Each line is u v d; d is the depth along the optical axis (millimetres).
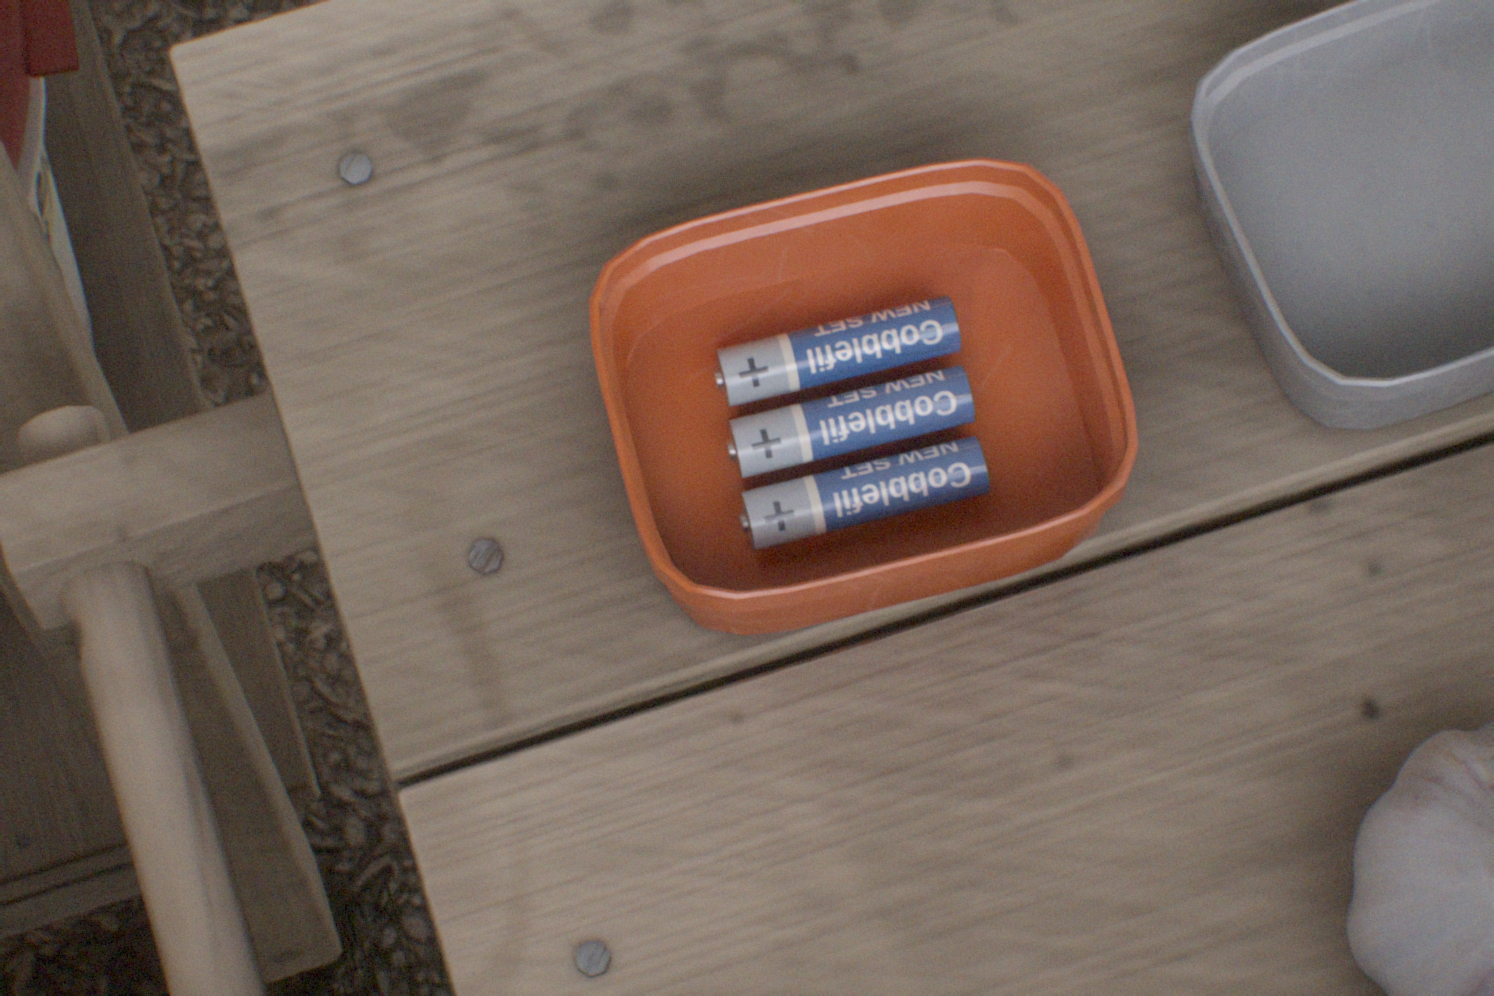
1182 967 716
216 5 1721
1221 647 737
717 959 718
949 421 739
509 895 722
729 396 741
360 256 765
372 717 734
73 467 856
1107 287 762
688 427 749
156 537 857
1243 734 731
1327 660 736
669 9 783
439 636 739
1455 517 745
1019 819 726
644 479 745
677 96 776
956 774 729
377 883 1587
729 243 739
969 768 730
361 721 1610
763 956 718
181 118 1703
